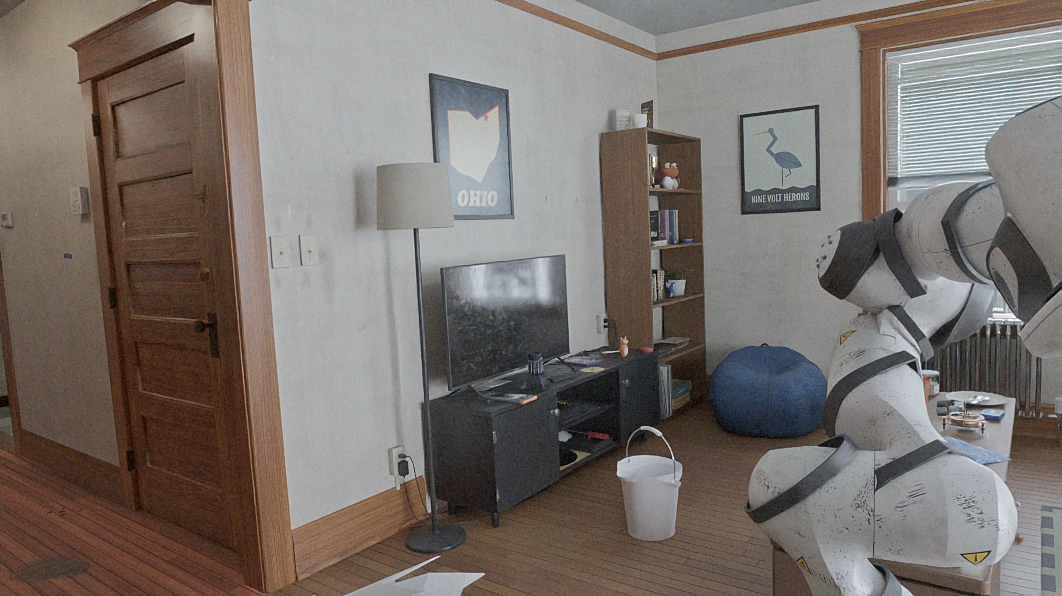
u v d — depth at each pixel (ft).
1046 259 1.540
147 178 9.411
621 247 13.647
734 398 12.904
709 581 7.806
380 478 9.381
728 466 11.498
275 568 8.023
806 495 2.307
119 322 10.392
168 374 9.721
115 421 10.699
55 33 10.741
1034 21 11.486
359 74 8.957
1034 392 12.127
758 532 8.983
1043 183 1.453
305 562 8.364
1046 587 7.204
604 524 9.473
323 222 8.559
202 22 7.479
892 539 2.206
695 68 15.206
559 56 12.623
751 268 14.944
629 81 14.755
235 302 7.648
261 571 7.945
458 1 10.432
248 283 7.692
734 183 14.968
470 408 9.330
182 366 9.451
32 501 11.217
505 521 9.727
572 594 7.675
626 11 13.783
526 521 9.695
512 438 9.476
